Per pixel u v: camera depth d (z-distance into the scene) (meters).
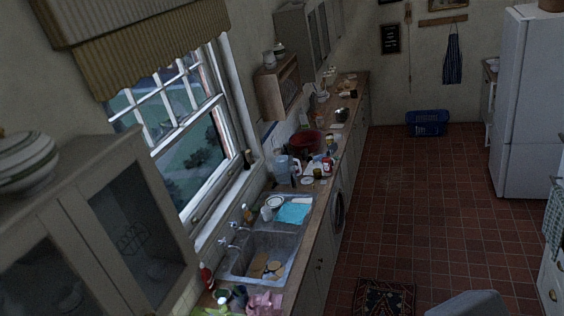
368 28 4.854
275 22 3.385
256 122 3.018
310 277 2.482
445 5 4.413
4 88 1.190
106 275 1.185
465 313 1.848
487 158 4.303
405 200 3.957
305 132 3.647
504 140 3.310
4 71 1.190
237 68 2.710
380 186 4.264
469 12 4.390
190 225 2.346
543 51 2.827
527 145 3.266
